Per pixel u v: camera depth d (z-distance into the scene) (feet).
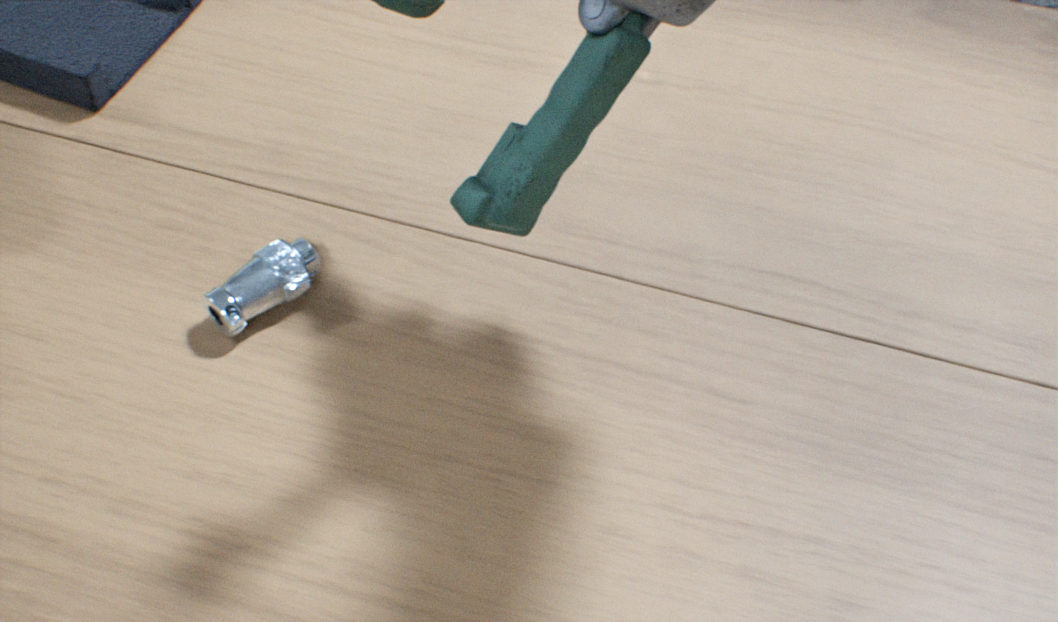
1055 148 2.500
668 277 2.345
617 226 2.414
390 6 2.118
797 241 2.385
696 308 2.305
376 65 2.666
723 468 2.123
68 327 2.310
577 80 1.856
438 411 2.196
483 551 2.049
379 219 2.436
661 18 1.840
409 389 2.222
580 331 2.282
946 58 2.644
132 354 2.274
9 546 2.071
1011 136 2.520
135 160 2.532
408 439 2.166
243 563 2.046
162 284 2.360
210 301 2.239
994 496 2.085
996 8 2.713
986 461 2.121
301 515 2.091
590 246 2.389
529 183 1.904
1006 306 2.294
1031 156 2.490
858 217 2.414
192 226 2.435
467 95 2.613
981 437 2.146
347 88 2.631
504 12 2.748
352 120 2.580
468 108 2.592
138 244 2.414
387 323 2.301
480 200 1.916
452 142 2.542
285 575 2.033
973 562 2.021
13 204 2.475
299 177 2.499
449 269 2.366
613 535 2.060
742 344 2.260
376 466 2.139
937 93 2.589
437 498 2.103
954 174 2.469
